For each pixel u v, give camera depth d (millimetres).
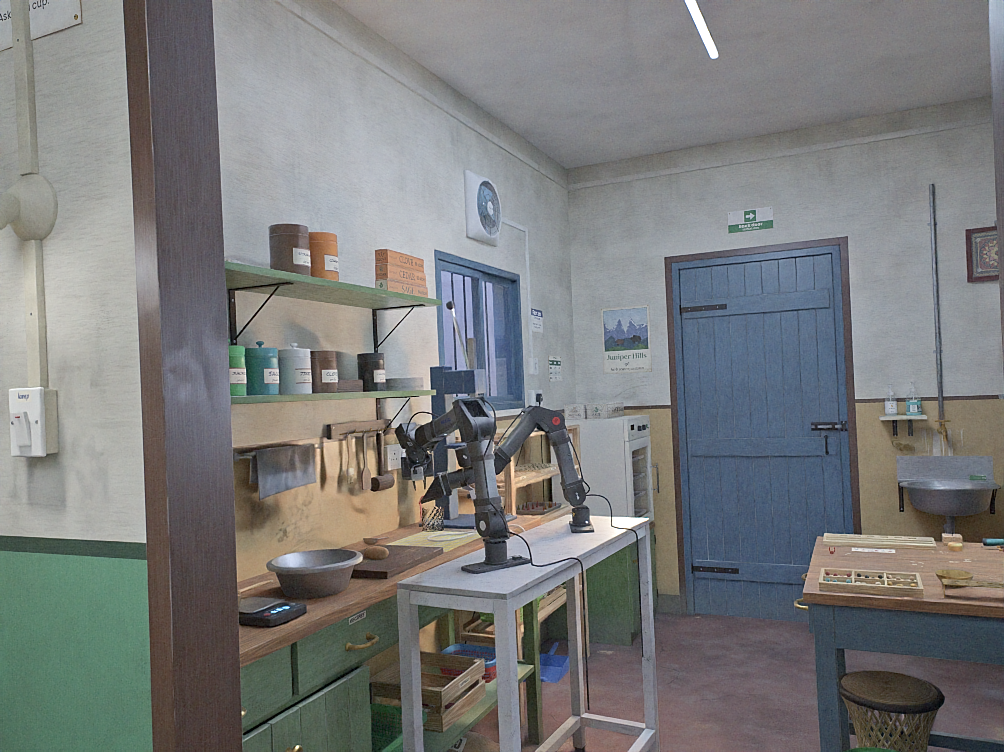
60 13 1031
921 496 3732
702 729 3006
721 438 4410
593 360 4707
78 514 1033
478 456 2097
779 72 3431
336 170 2625
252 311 2231
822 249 4170
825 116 4036
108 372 1007
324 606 1840
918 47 3246
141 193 970
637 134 4178
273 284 2082
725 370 4399
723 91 3621
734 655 3797
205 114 1042
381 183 2874
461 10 2749
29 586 1074
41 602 1064
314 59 2545
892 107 3952
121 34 989
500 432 3183
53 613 1055
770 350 4298
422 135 3167
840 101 3828
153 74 968
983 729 2932
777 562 4296
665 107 3792
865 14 2927
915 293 3990
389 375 2867
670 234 4505
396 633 2053
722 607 4422
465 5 2715
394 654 2821
